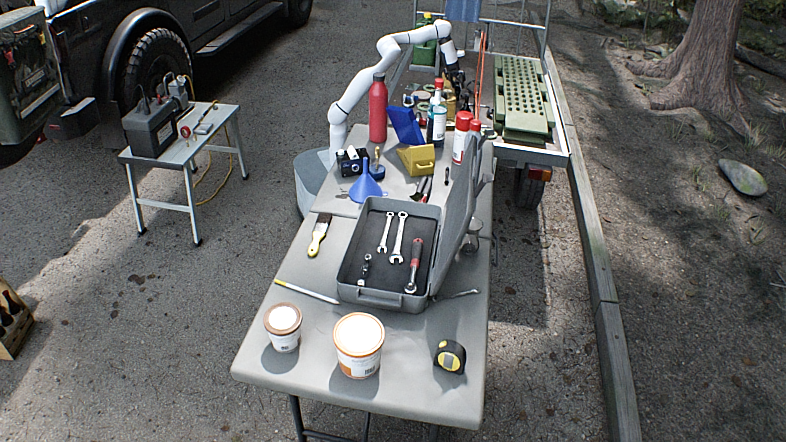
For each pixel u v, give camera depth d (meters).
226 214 2.741
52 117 2.326
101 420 1.653
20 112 1.630
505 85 2.517
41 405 1.656
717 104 4.091
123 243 2.497
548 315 2.222
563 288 2.365
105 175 3.033
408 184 1.655
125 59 2.761
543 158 2.155
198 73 4.475
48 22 2.150
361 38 5.329
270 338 1.082
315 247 1.364
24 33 1.592
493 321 2.191
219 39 3.905
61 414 1.641
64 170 3.077
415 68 2.843
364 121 3.697
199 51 3.701
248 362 1.066
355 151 1.673
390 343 1.131
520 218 2.809
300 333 1.100
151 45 2.880
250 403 1.805
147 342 1.989
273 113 3.763
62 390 1.729
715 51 4.011
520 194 2.678
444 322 1.186
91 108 2.465
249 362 1.066
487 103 2.526
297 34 5.427
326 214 1.487
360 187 1.558
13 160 1.803
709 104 4.174
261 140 3.429
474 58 3.081
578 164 3.099
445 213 1.411
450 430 1.753
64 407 1.668
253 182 3.005
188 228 2.627
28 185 2.917
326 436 1.333
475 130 1.530
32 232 2.521
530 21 6.318
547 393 1.884
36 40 1.682
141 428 1.656
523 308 2.256
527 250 2.587
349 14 6.151
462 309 1.222
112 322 2.055
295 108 3.852
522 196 2.676
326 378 1.046
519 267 2.480
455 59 2.370
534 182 2.601
